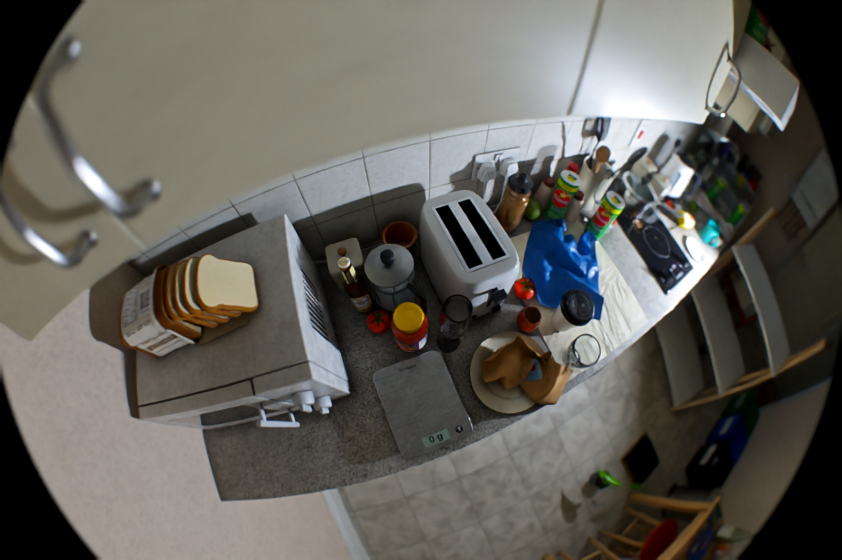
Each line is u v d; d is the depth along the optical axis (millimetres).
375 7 106
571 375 607
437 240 583
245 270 442
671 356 1322
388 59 138
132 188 117
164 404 331
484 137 619
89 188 67
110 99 64
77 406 167
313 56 119
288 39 104
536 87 187
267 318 422
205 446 506
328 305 719
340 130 170
